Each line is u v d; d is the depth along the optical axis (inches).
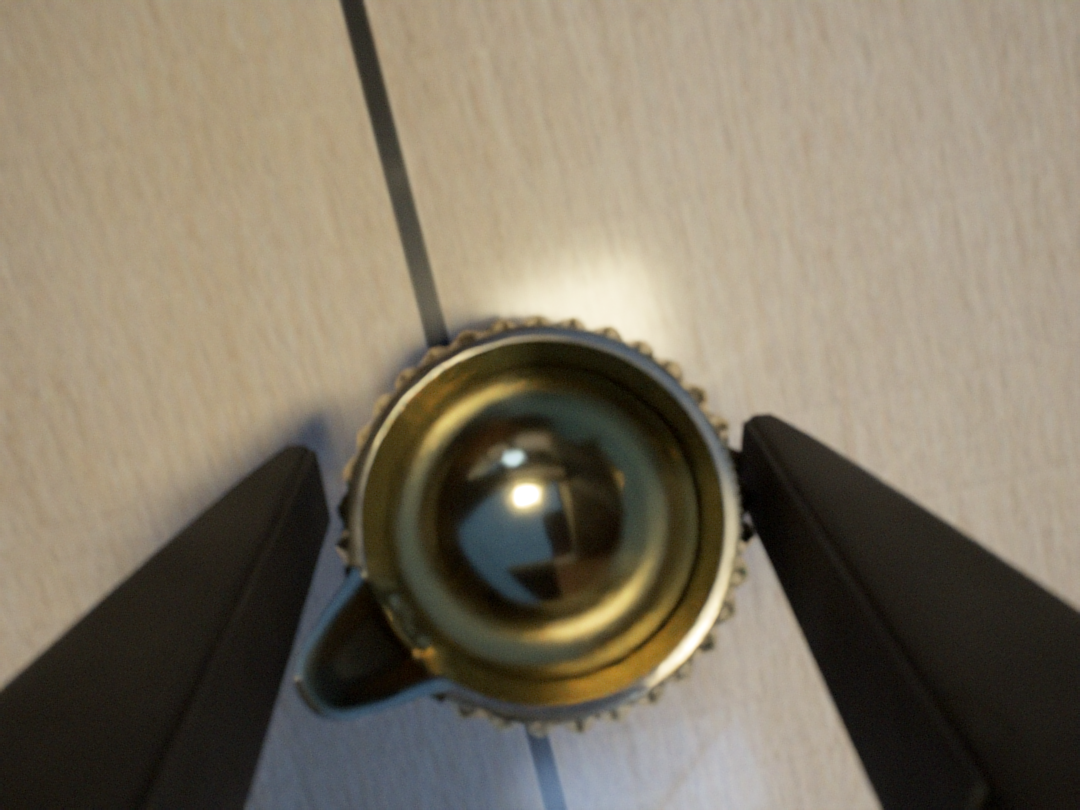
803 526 4.21
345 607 4.69
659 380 4.85
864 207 7.66
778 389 7.88
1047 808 2.56
